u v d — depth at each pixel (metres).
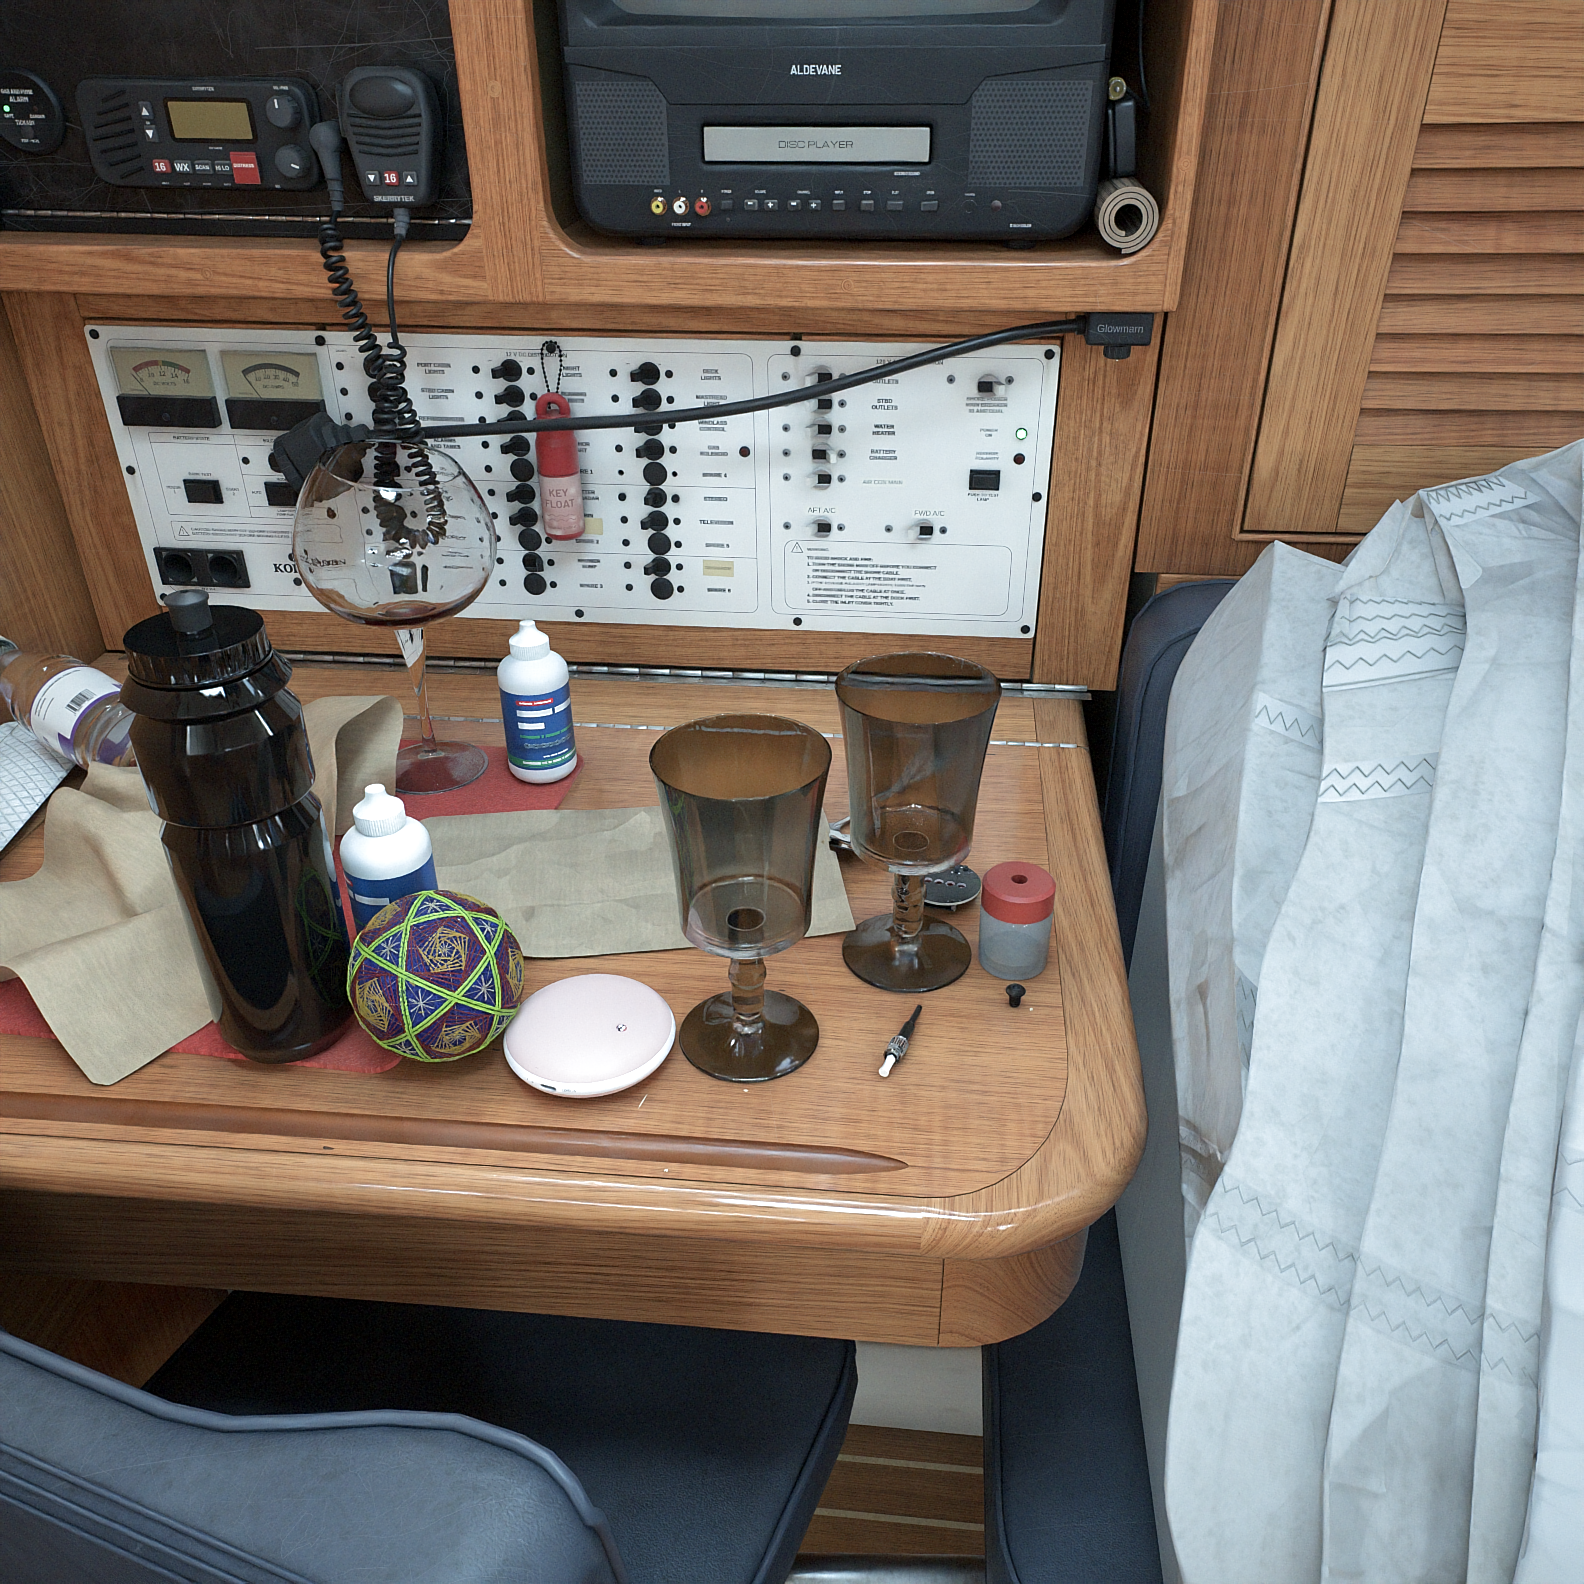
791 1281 0.676
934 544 1.028
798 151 0.873
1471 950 0.601
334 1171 0.647
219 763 0.608
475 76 0.850
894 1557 0.963
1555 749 0.662
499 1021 0.689
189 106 0.913
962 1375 1.354
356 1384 0.898
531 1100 0.685
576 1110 0.679
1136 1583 0.805
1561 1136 0.539
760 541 1.041
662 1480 0.837
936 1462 1.363
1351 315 0.918
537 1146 0.666
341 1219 0.686
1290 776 0.699
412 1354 0.917
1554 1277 0.511
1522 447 0.951
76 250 0.930
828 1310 0.683
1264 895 0.648
